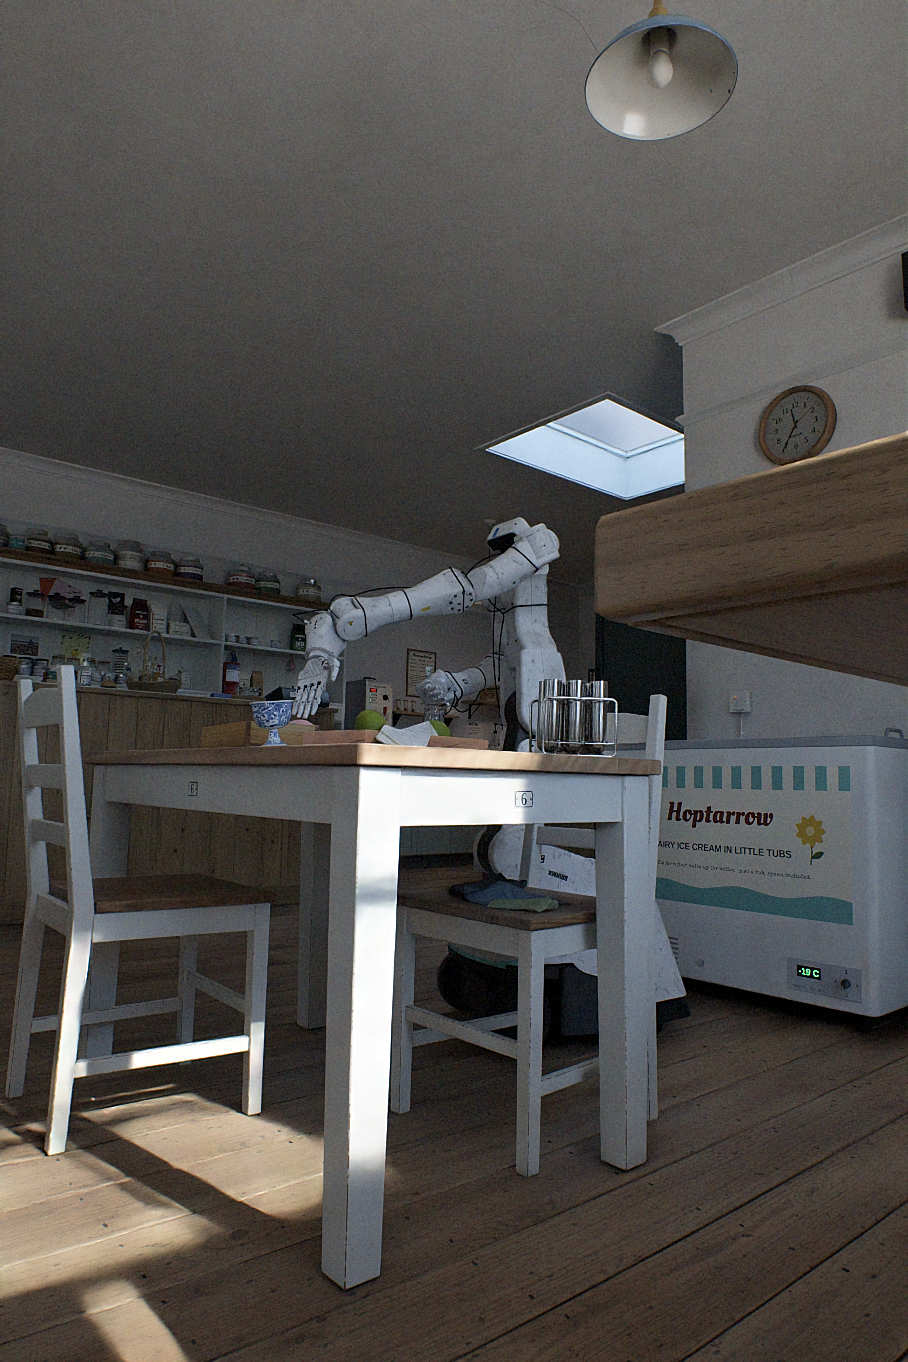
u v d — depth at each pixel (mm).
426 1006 2662
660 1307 1123
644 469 6170
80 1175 1459
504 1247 1271
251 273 3565
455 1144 1640
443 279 3584
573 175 2935
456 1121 1756
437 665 7887
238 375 4492
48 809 3989
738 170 2881
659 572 234
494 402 4754
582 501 6390
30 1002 1827
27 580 5656
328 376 4486
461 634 8099
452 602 2261
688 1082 2013
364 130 2747
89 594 5911
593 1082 2007
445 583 2257
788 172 2880
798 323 3462
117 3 2278
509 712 2530
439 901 1750
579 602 9198
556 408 4810
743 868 2734
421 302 3764
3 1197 1368
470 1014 2579
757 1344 1046
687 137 2738
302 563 7045
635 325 3908
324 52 2441
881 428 3163
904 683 382
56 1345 1008
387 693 7064
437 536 7400
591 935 1668
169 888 1837
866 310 3242
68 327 4020
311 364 4358
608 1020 1580
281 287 3667
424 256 3426
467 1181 1491
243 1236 1281
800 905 2576
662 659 3983
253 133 2767
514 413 4890
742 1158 1595
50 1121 1536
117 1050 2142
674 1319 1097
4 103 2636
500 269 3503
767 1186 1481
